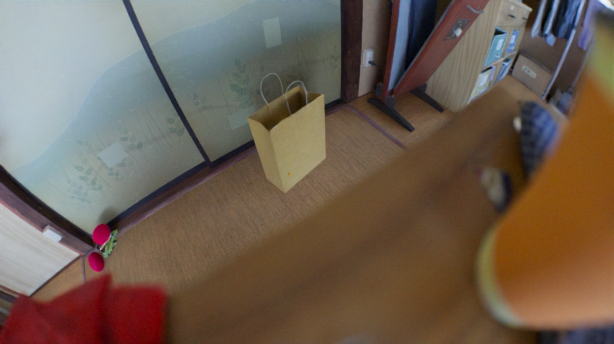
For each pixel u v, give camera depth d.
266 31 0.736
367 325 0.072
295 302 0.081
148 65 0.616
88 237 0.890
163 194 1.034
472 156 0.108
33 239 0.615
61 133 0.540
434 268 0.080
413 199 0.099
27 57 0.290
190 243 0.870
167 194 1.034
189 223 0.924
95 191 0.787
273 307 0.081
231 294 0.085
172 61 0.633
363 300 0.078
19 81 0.310
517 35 0.912
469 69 0.876
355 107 1.222
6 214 0.451
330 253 0.091
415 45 0.858
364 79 1.197
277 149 0.751
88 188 0.753
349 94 1.208
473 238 0.083
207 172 1.074
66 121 0.531
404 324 0.070
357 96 1.256
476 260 0.077
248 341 0.074
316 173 0.989
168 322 0.079
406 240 0.089
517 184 0.093
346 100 1.232
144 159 0.860
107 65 0.521
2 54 0.203
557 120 0.119
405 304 0.074
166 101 0.754
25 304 0.056
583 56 0.562
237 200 0.960
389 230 0.093
